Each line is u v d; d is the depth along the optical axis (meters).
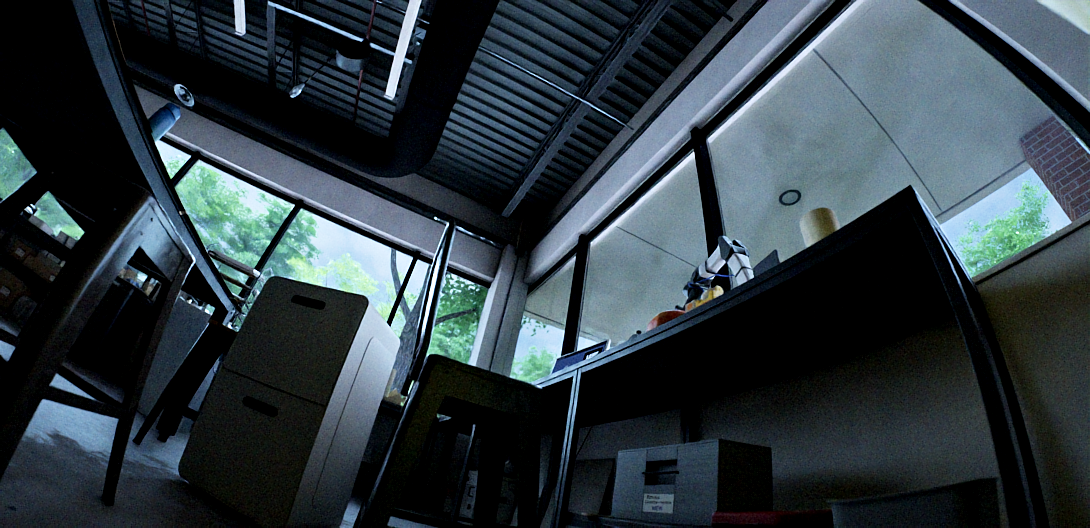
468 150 4.791
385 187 4.888
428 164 5.139
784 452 1.089
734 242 1.396
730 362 1.185
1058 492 0.347
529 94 4.041
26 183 0.385
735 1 2.827
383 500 0.624
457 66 2.854
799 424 1.090
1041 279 0.543
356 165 3.888
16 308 1.639
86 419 0.839
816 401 1.072
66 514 0.310
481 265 4.968
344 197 4.503
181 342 1.973
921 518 0.344
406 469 0.680
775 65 2.095
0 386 0.245
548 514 2.029
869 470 0.801
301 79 4.227
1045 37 0.578
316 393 1.113
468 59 2.861
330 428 1.104
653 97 3.686
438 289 0.933
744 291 0.845
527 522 0.708
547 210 5.513
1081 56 0.475
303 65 4.024
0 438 0.219
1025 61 0.672
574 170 4.797
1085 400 0.367
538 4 3.184
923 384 0.769
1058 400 0.423
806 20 1.873
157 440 1.227
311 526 0.970
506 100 4.142
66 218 15.488
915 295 0.737
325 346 1.217
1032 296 0.556
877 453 0.805
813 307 0.851
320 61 3.977
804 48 1.951
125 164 0.943
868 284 0.740
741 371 1.237
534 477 0.776
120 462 0.489
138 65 2.988
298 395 1.104
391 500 0.631
